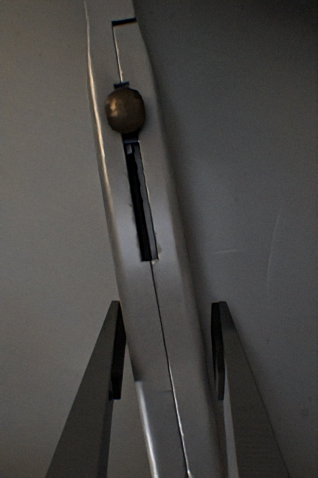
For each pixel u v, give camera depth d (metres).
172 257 0.186
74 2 0.229
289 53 0.226
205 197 0.224
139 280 0.186
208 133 0.225
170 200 0.187
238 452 0.151
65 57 0.228
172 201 0.187
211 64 0.227
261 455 0.150
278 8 0.227
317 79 0.225
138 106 0.187
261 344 0.221
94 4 0.198
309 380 0.220
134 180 0.203
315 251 0.222
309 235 0.222
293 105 0.225
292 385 0.220
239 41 0.227
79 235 0.225
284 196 0.223
